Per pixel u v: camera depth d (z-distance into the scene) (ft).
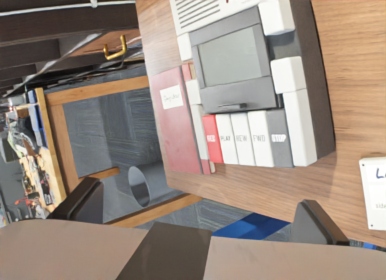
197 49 1.180
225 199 1.545
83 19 1.873
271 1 0.874
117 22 1.990
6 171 13.817
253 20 0.944
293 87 0.894
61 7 1.780
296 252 0.228
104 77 8.522
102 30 1.998
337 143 1.011
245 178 1.402
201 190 1.685
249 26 0.964
